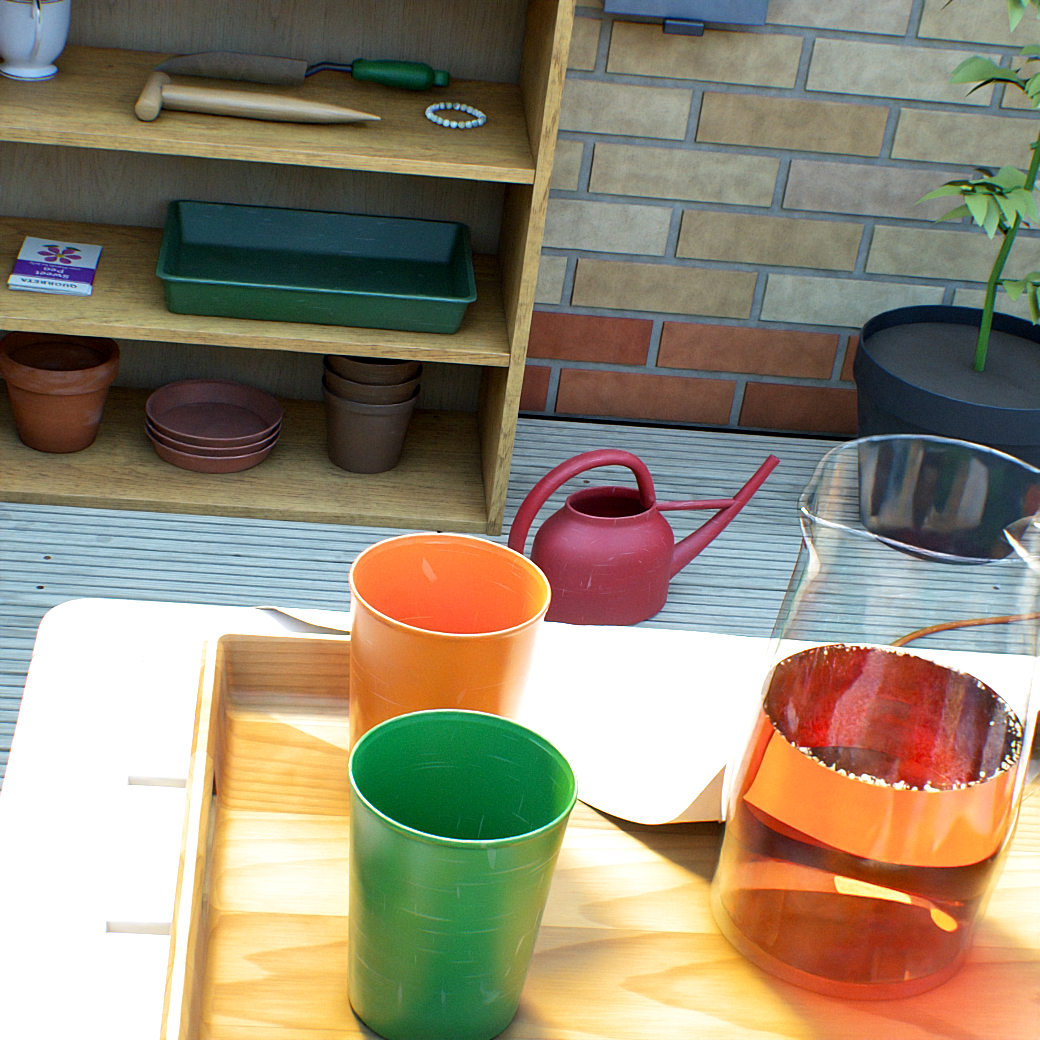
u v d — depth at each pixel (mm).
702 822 886
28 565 2333
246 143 2246
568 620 2333
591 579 2308
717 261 2668
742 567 2493
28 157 2516
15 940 792
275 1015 765
